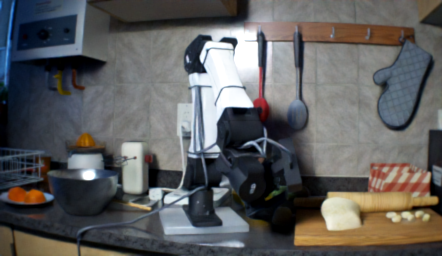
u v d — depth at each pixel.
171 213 0.992
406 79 1.214
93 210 0.974
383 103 1.236
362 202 0.960
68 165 1.334
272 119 1.369
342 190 1.300
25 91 1.589
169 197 1.193
